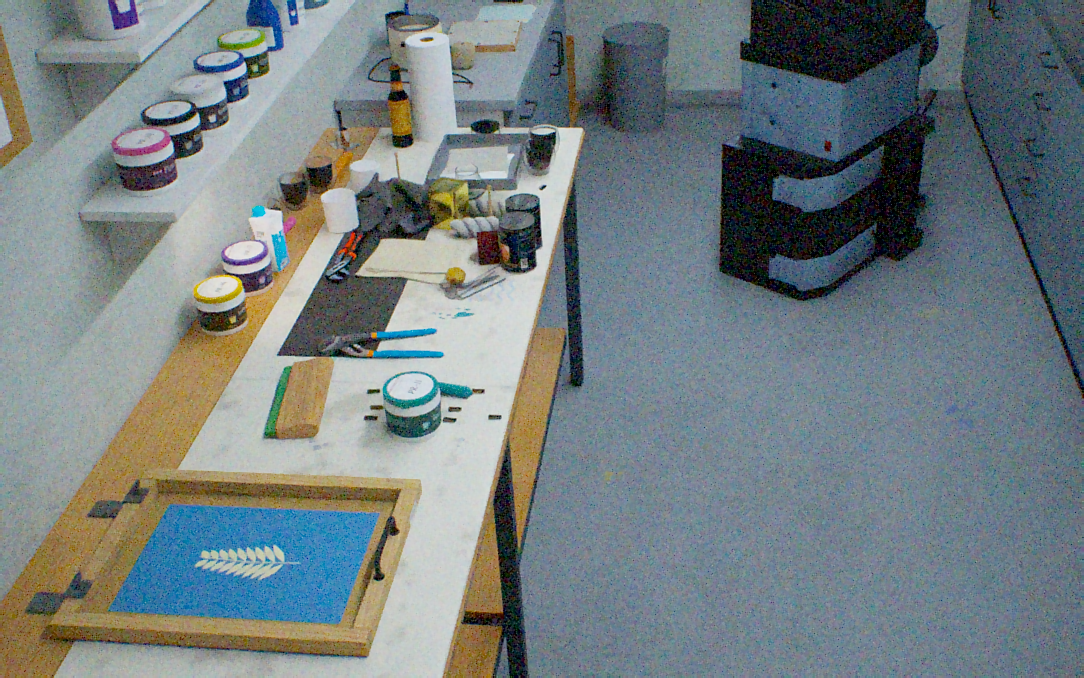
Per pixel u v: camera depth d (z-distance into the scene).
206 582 2.128
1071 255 3.919
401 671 1.944
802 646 3.110
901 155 4.492
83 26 2.234
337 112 3.924
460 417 2.502
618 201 5.235
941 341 4.224
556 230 3.161
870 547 3.397
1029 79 4.514
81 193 2.369
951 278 4.569
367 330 2.794
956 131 5.653
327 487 2.286
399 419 2.409
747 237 4.533
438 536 2.205
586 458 3.788
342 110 3.890
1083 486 3.563
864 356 4.173
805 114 4.264
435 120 3.627
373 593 2.043
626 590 3.306
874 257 4.697
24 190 2.176
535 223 3.031
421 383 2.437
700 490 3.635
